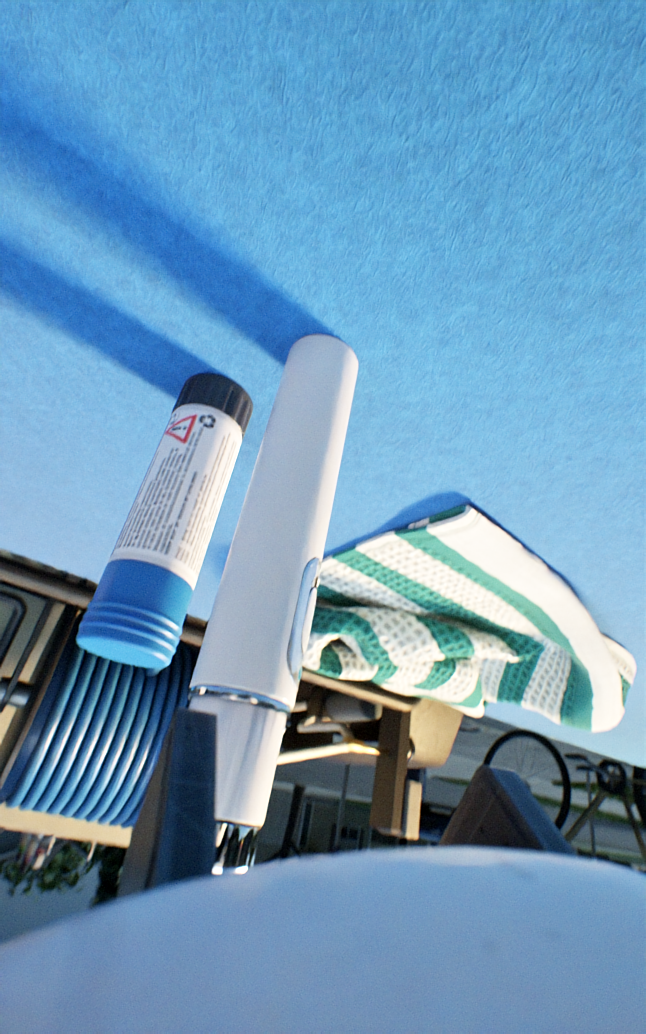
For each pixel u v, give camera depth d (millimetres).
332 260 129
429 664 345
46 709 618
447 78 93
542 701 335
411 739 1080
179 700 702
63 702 618
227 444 163
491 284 127
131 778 648
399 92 96
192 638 636
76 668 643
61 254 140
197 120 106
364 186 112
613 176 102
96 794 639
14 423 215
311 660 294
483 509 212
